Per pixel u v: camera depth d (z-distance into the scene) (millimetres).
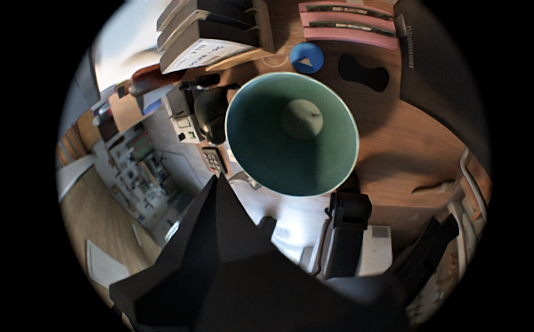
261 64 198
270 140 257
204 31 62
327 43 135
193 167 2347
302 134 260
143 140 2604
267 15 120
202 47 84
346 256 140
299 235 2405
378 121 178
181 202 3635
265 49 145
